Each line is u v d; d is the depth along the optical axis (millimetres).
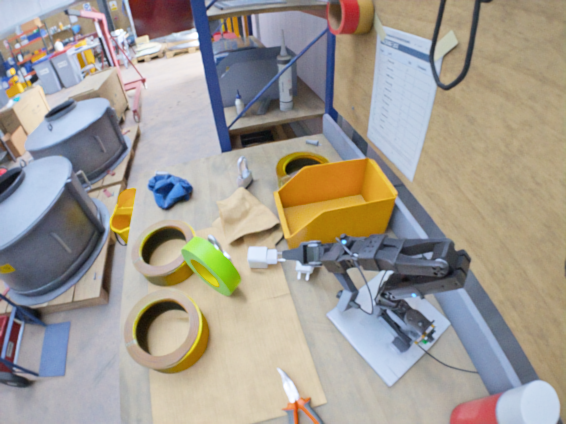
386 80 552
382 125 624
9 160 3004
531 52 227
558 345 250
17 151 2948
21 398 997
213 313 533
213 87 789
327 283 574
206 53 709
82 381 1133
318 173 667
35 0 5507
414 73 456
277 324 512
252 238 654
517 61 251
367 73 622
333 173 676
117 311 1449
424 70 428
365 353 453
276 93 1098
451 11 321
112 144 2289
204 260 473
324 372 444
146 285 586
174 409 397
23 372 1047
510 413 220
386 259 362
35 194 1258
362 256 386
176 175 867
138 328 469
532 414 196
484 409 274
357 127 758
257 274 595
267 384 431
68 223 1406
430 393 393
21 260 1169
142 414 389
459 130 395
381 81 573
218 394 419
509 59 262
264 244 650
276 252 596
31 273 1249
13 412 928
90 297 1393
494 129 324
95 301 1437
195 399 412
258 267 597
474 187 392
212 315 530
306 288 569
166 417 386
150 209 762
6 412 916
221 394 419
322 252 459
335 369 447
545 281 276
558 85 208
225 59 1123
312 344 484
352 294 427
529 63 236
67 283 1444
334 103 867
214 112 849
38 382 1086
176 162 2476
